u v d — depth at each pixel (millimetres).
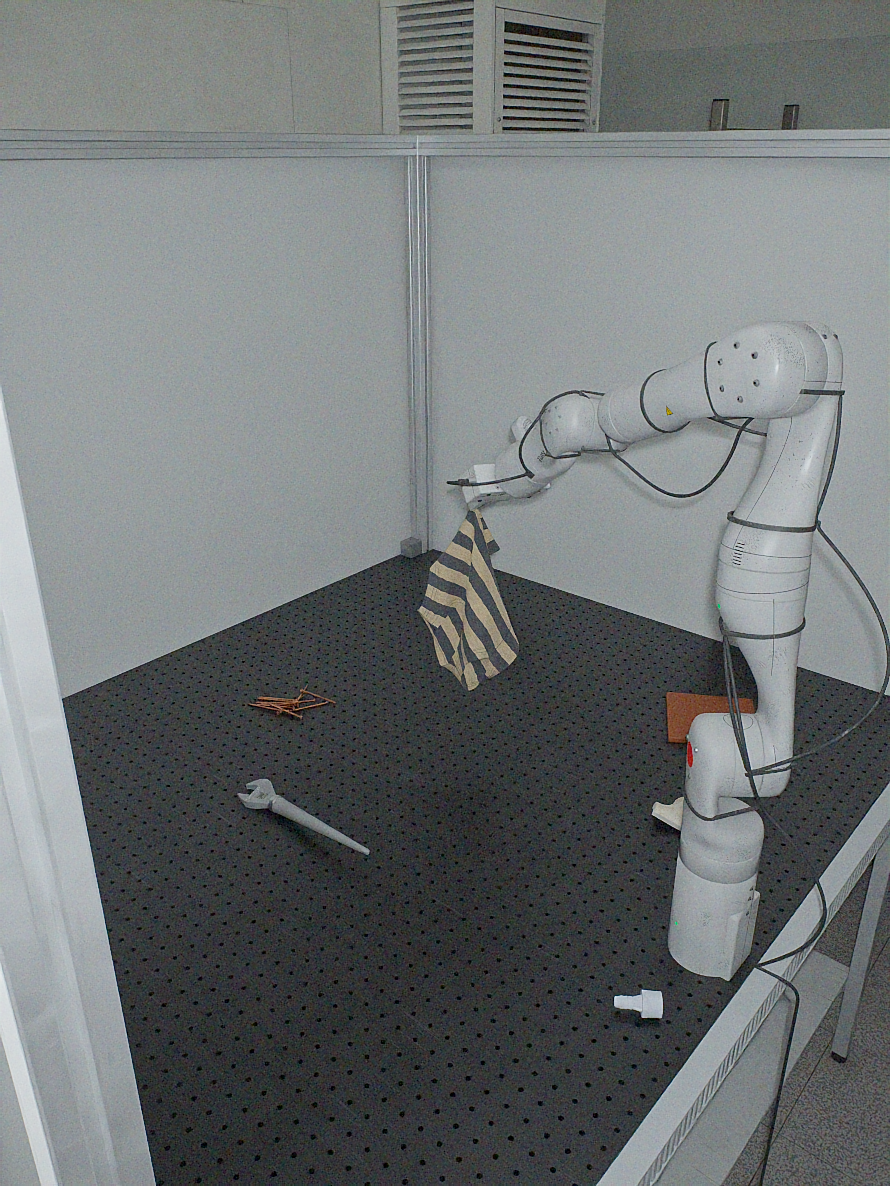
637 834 1396
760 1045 1805
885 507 1646
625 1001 1097
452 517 2317
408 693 1759
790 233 1604
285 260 1861
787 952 1195
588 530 2067
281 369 1925
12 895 338
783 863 1339
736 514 1002
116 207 1573
